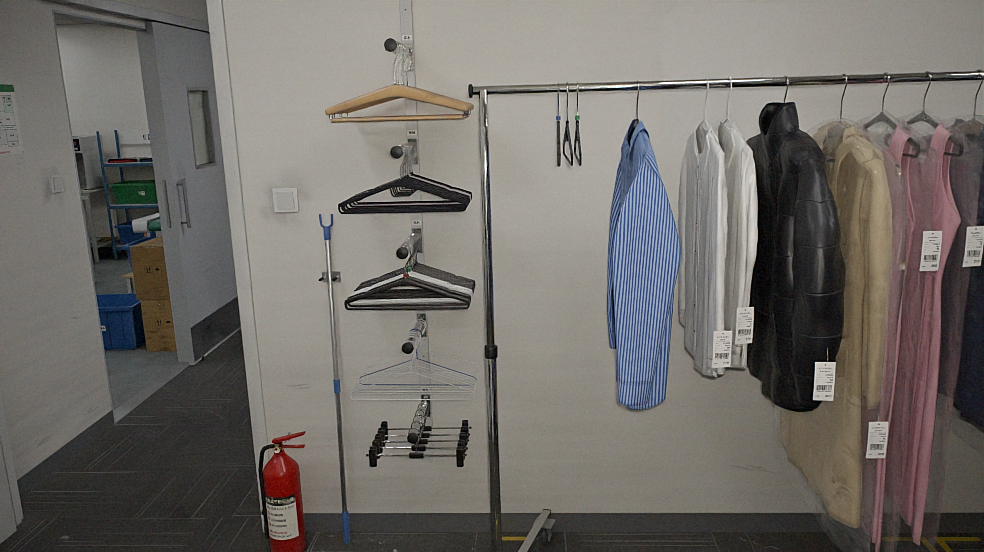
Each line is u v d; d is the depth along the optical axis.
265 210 2.710
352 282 2.754
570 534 2.920
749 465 2.840
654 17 2.501
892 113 2.533
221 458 3.641
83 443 3.797
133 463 3.616
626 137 2.099
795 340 1.828
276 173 2.678
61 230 3.654
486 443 2.871
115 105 8.595
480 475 2.902
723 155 1.868
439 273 2.635
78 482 3.446
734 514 2.885
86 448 3.792
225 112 2.622
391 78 2.585
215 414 4.167
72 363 3.723
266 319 2.802
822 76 1.992
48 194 3.561
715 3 2.482
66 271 3.688
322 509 2.968
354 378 2.838
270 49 2.583
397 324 2.782
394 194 2.417
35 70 3.482
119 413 4.220
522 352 2.783
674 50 2.521
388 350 2.807
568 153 2.614
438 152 2.634
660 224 1.887
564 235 2.678
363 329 2.793
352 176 2.667
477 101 2.589
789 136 1.926
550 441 2.857
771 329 2.075
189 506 3.209
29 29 3.445
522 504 2.921
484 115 2.043
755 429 2.807
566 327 2.754
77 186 3.789
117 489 3.372
